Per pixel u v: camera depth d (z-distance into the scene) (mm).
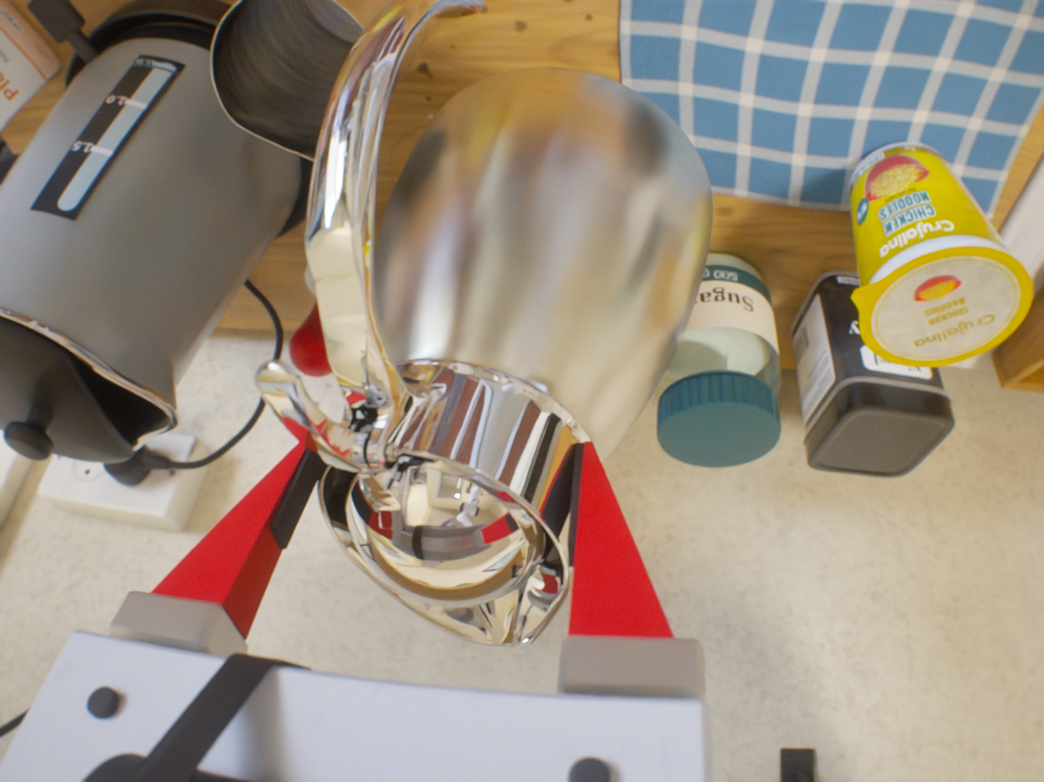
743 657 421
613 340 171
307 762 91
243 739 94
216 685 98
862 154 351
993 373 547
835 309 415
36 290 230
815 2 283
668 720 94
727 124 352
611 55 328
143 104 278
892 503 480
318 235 128
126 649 108
